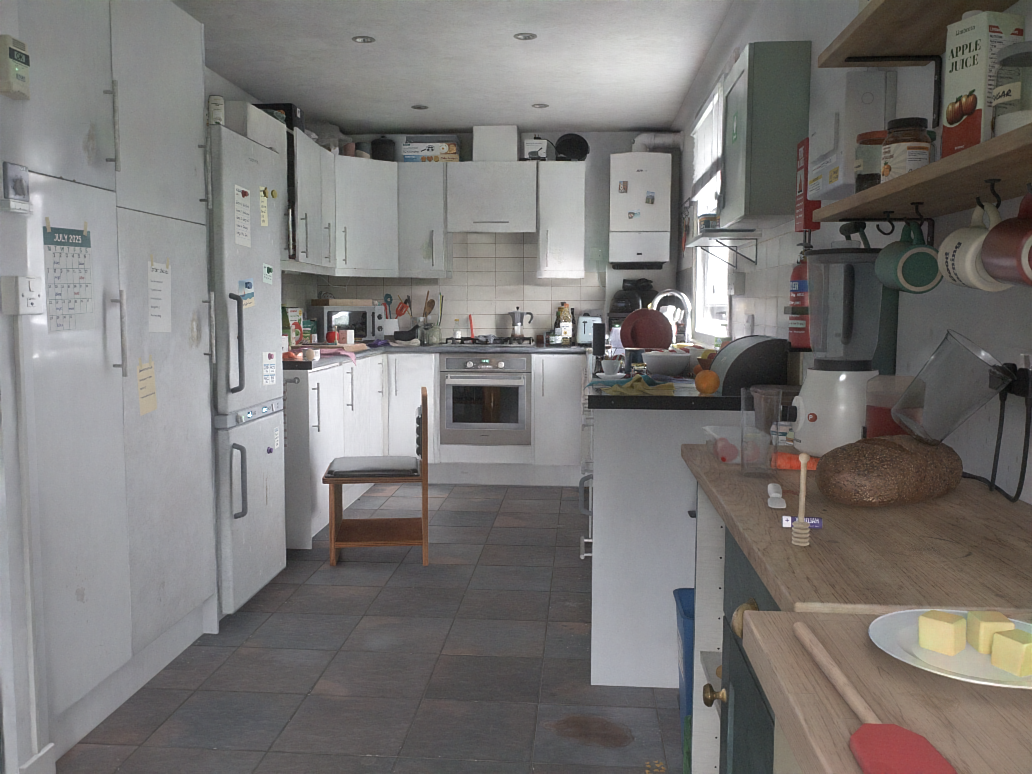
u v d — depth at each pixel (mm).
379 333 6165
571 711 2623
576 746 2416
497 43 4108
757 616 824
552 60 4390
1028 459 1314
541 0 3524
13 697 2045
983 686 675
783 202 2647
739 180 2777
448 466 5917
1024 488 1325
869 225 2057
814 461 1546
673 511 2734
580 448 5807
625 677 2792
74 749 2388
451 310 6383
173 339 2856
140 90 2626
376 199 5917
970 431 1511
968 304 1525
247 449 3359
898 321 1861
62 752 2353
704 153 4634
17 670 2053
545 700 2695
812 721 617
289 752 2380
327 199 5551
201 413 3072
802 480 1066
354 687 2782
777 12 3071
